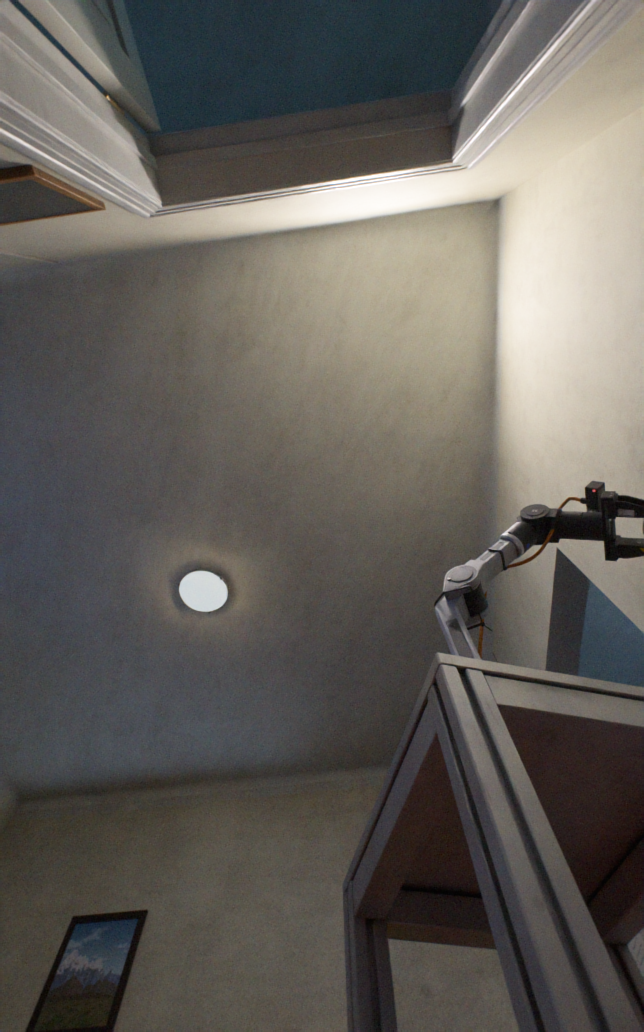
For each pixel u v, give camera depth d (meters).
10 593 2.847
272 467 2.528
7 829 3.518
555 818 0.504
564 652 2.074
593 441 1.485
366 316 2.214
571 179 1.429
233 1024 2.376
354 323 2.227
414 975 2.459
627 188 1.184
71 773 3.542
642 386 1.219
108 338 2.239
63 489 2.564
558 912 0.248
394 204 1.801
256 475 2.546
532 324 1.817
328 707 3.290
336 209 1.745
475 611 0.860
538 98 0.927
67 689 3.183
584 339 1.465
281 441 2.467
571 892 0.253
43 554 2.735
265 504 2.620
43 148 0.840
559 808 0.497
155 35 1.783
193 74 1.833
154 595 2.868
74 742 3.401
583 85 0.930
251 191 1.337
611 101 1.039
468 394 2.377
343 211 1.798
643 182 1.126
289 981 2.502
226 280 2.141
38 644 3.015
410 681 3.197
